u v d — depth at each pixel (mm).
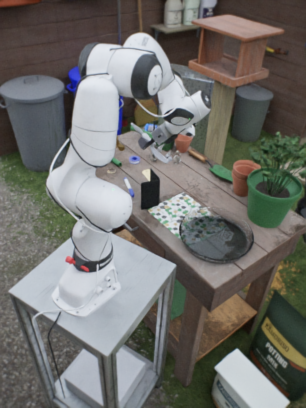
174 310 1780
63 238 2530
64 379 1545
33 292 1115
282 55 3422
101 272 1066
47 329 1983
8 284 2206
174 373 1809
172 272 1213
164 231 1375
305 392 1776
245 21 1908
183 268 1347
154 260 1236
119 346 1026
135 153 1805
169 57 3934
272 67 3553
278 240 1362
